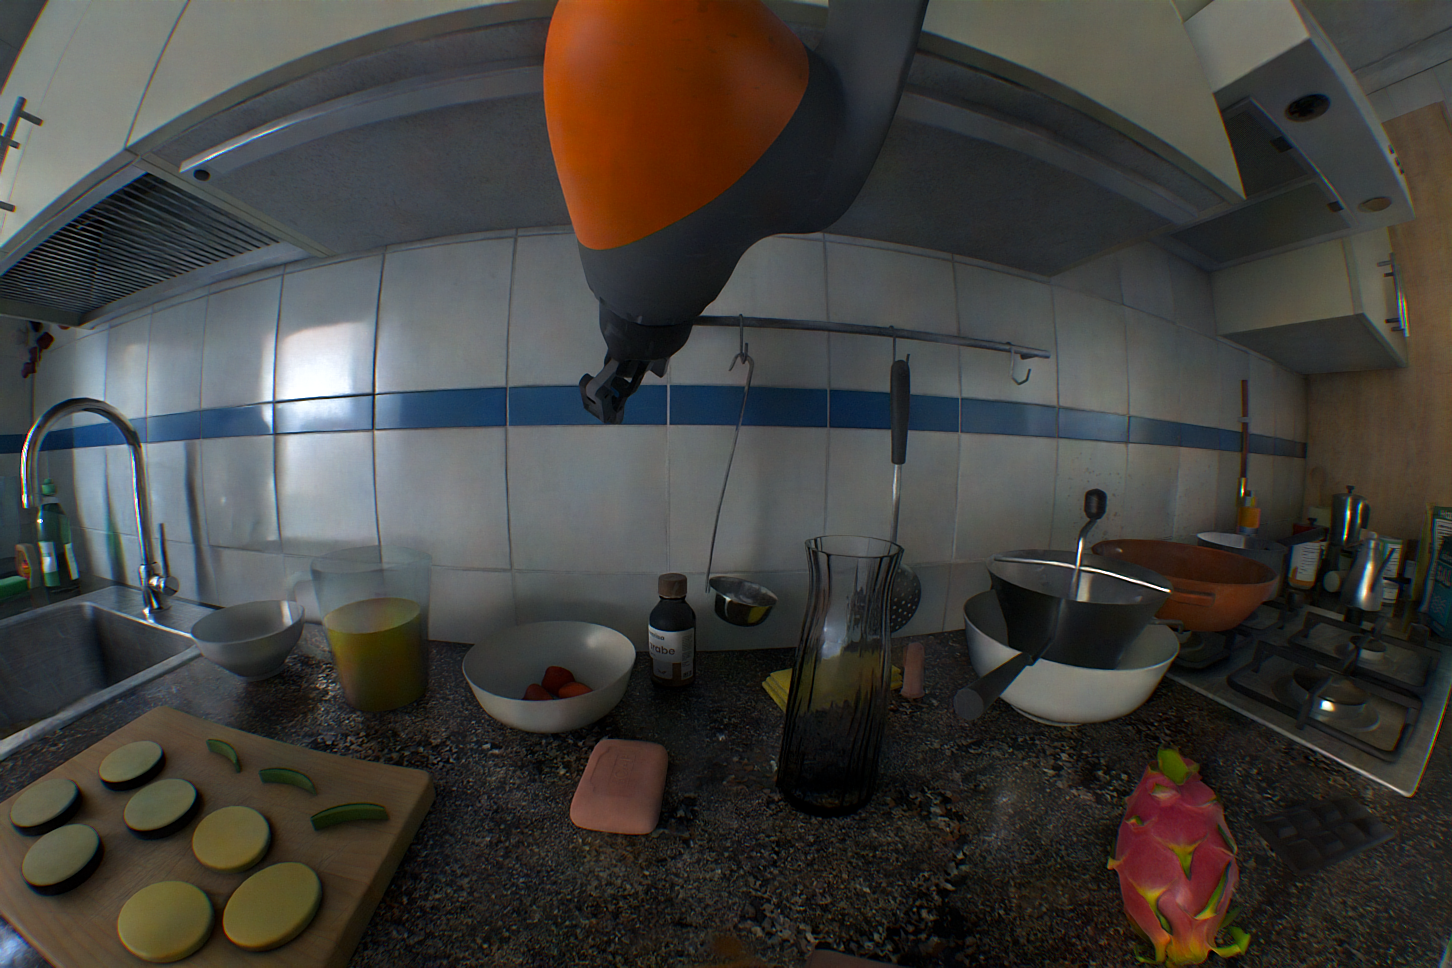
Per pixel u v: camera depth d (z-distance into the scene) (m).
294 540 0.513
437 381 0.511
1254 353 0.597
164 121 0.152
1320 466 0.589
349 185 0.330
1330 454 0.554
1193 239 0.471
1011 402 0.560
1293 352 0.508
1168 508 0.600
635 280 0.228
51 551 0.340
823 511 0.553
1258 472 0.624
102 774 0.122
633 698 0.435
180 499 0.490
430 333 0.505
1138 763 0.237
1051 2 0.186
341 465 0.511
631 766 0.294
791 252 0.524
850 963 0.135
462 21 0.179
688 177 0.153
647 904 0.195
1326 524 0.519
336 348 0.496
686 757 0.341
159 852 0.107
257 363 0.486
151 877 0.090
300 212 0.350
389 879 0.175
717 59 0.116
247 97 0.173
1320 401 0.578
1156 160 0.226
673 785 0.306
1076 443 0.572
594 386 0.339
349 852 0.173
